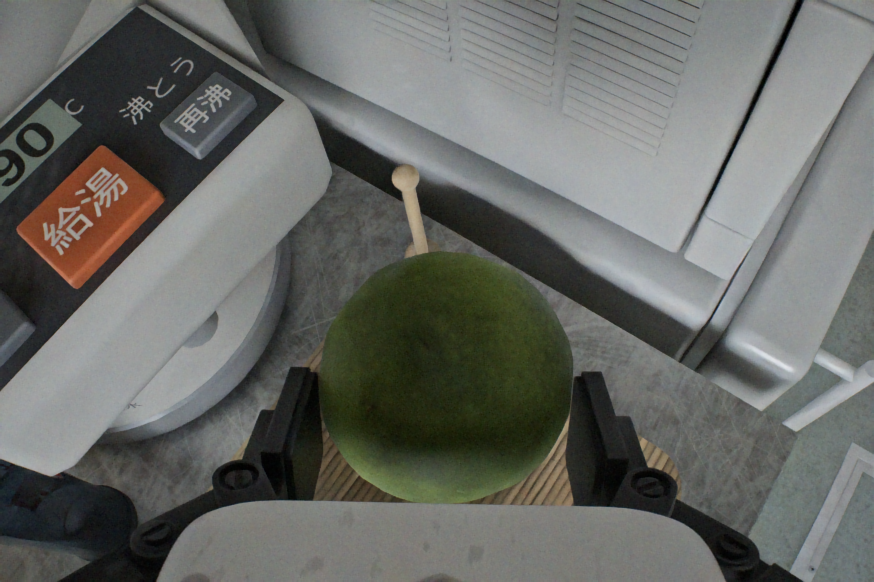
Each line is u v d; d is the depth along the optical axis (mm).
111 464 402
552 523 130
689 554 124
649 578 118
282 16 445
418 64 403
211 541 127
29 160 195
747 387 437
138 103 200
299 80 505
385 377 178
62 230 179
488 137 424
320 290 436
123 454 404
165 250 182
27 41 221
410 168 334
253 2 451
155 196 181
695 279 416
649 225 399
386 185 532
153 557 148
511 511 133
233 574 120
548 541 126
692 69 287
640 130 338
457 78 393
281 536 128
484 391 174
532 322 186
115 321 178
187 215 184
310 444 194
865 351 1231
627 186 382
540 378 182
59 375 172
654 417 385
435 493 186
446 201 491
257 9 455
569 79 338
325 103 494
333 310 429
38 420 173
